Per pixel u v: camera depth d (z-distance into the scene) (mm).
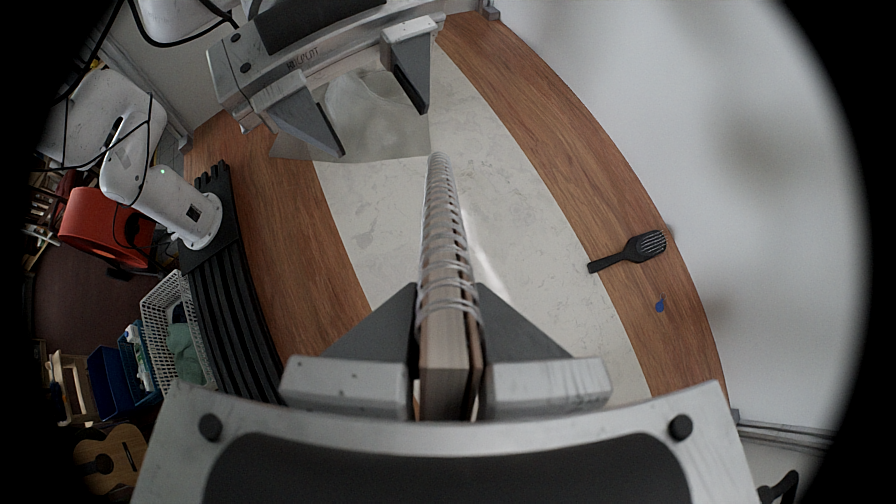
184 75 481
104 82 180
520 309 563
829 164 163
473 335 74
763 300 374
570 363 67
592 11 462
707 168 428
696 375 532
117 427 777
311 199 606
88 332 1155
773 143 253
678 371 536
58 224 931
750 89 248
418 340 75
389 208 603
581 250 592
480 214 604
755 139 287
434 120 654
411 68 138
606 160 647
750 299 412
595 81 601
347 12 117
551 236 597
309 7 105
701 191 469
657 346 550
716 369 534
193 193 459
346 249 582
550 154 643
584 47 560
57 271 1242
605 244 598
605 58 526
